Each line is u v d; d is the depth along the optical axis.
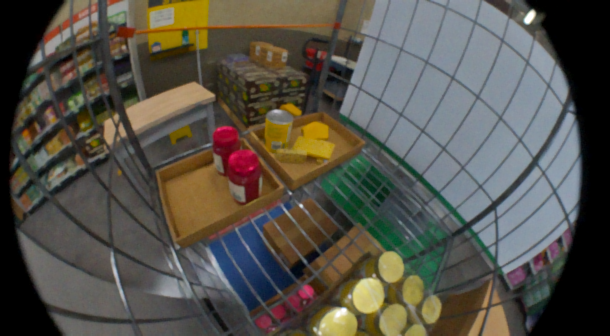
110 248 0.100
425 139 0.616
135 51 1.067
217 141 0.344
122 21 0.635
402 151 0.731
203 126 2.028
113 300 0.154
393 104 0.673
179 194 0.362
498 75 0.247
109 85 0.193
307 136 0.557
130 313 0.069
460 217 0.567
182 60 1.698
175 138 1.731
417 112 0.599
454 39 0.326
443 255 0.356
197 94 1.135
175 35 1.375
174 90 1.160
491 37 0.193
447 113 0.493
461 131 0.469
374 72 0.669
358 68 0.719
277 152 0.462
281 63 1.934
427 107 0.554
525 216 0.250
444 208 0.647
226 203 0.376
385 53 0.582
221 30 1.732
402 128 0.687
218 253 0.940
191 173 0.411
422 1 0.324
